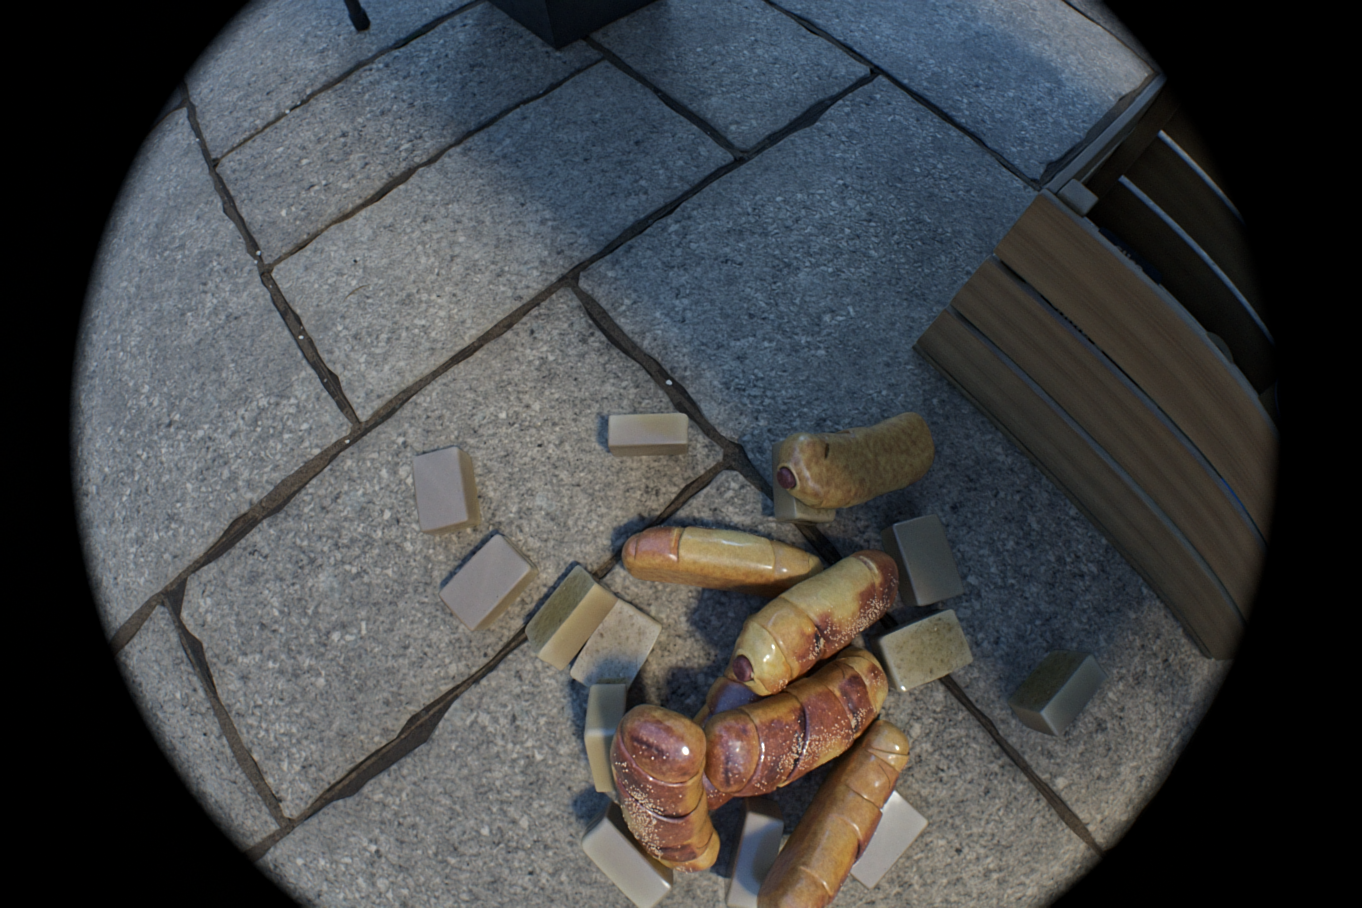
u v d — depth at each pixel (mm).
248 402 585
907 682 456
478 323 616
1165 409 376
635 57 769
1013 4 843
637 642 469
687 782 346
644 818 362
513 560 494
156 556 524
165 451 565
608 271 637
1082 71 781
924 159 698
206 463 560
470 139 714
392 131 725
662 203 672
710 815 450
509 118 726
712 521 538
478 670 496
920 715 476
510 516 541
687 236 653
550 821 448
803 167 690
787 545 467
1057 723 423
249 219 677
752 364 596
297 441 569
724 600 513
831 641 412
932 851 434
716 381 589
